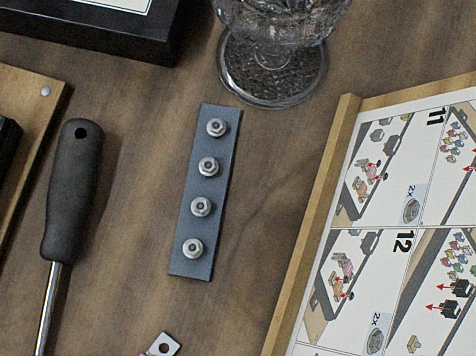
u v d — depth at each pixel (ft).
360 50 1.765
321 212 1.592
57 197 1.571
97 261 1.629
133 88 1.740
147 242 1.640
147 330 1.587
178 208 1.661
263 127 1.712
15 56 1.766
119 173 1.684
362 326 1.341
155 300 1.605
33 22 1.675
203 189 1.656
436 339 1.162
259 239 1.641
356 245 1.463
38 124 1.676
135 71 1.752
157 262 1.628
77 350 1.575
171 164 1.689
